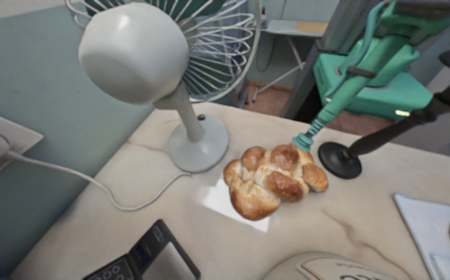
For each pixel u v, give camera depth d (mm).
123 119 343
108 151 323
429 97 332
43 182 218
